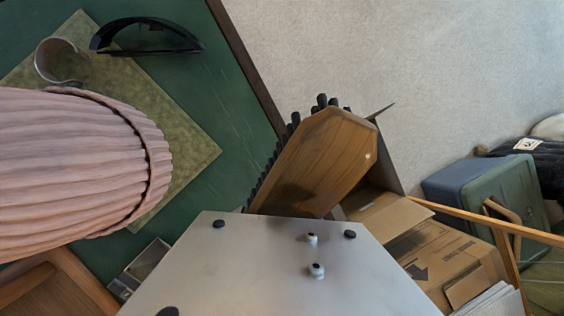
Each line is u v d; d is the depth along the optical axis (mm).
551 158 944
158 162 265
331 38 995
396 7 1022
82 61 276
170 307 51
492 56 1142
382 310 58
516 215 925
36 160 140
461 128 1176
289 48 971
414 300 62
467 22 1091
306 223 106
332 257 79
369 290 65
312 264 70
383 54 1045
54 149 152
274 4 935
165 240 330
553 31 1180
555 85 1235
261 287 62
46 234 158
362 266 76
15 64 269
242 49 307
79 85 277
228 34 301
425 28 1060
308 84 1008
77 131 174
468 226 971
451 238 801
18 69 267
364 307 58
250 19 928
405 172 1160
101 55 279
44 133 151
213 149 318
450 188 988
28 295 293
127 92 290
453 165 1163
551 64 1210
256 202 141
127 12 279
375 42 1030
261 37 946
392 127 1109
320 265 70
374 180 1039
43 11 265
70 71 276
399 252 859
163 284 59
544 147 1004
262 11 931
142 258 270
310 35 978
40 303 297
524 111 1226
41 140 146
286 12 947
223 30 299
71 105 188
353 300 60
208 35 299
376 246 90
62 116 169
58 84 276
